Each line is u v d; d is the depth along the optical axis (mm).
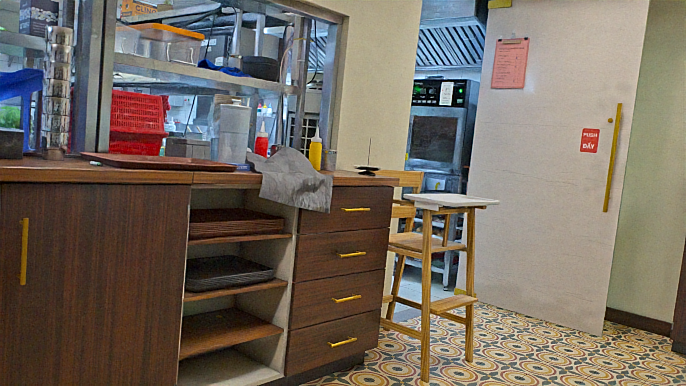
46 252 1399
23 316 1379
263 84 2469
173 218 1652
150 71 2162
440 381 2431
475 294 3775
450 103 3945
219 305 2226
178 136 3698
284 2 2328
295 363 2120
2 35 1705
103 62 1812
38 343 1413
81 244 1461
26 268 1369
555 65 3424
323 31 5097
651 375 2753
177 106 7795
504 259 3647
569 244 3366
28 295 1381
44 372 1434
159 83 4020
